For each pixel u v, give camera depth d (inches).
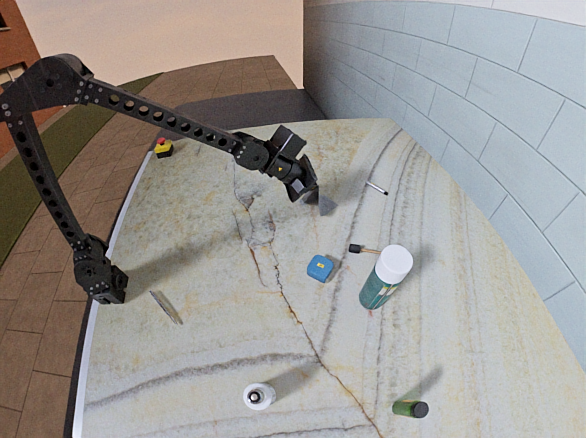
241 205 28.44
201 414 12.95
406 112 48.62
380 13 45.27
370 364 15.89
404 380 14.62
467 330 16.74
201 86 184.62
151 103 11.92
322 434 12.21
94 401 11.86
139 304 19.10
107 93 9.73
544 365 12.39
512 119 22.48
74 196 84.12
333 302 19.94
